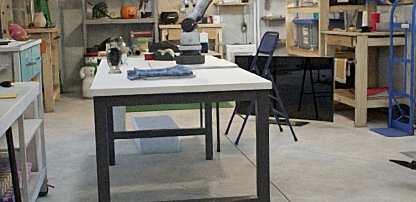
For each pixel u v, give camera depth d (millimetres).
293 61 5381
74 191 3540
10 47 2562
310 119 5358
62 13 7974
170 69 2904
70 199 3388
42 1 7493
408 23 5213
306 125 5396
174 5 8165
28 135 2919
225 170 3927
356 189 3443
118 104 2452
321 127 5287
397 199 3245
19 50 2569
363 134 4948
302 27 6739
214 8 8253
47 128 5560
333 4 6053
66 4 7967
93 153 4505
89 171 3987
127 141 4902
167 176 3817
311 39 6498
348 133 5003
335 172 3814
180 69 2816
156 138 4438
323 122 5520
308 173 3806
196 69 3152
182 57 3280
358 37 5139
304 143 4668
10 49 2563
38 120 3335
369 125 5324
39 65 3277
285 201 3258
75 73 8102
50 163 4231
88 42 8074
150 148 4440
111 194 3463
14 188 2403
